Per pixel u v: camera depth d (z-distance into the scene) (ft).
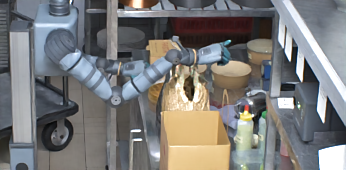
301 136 9.532
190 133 11.738
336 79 7.719
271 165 10.785
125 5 15.640
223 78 14.221
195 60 11.982
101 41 21.582
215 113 11.660
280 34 9.771
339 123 9.438
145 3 15.604
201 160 10.899
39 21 12.016
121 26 23.146
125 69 13.614
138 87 11.962
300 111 9.506
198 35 21.280
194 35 21.275
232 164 12.200
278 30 10.170
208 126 11.716
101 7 20.924
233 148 12.590
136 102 14.577
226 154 10.885
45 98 18.595
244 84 14.327
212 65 14.517
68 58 11.720
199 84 12.373
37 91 18.880
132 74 13.579
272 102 10.348
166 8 15.614
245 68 14.586
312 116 9.390
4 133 17.406
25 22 12.458
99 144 19.046
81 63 11.808
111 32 15.574
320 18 8.936
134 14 15.487
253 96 13.337
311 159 9.200
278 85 10.414
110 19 16.977
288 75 10.376
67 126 18.635
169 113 11.617
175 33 21.236
